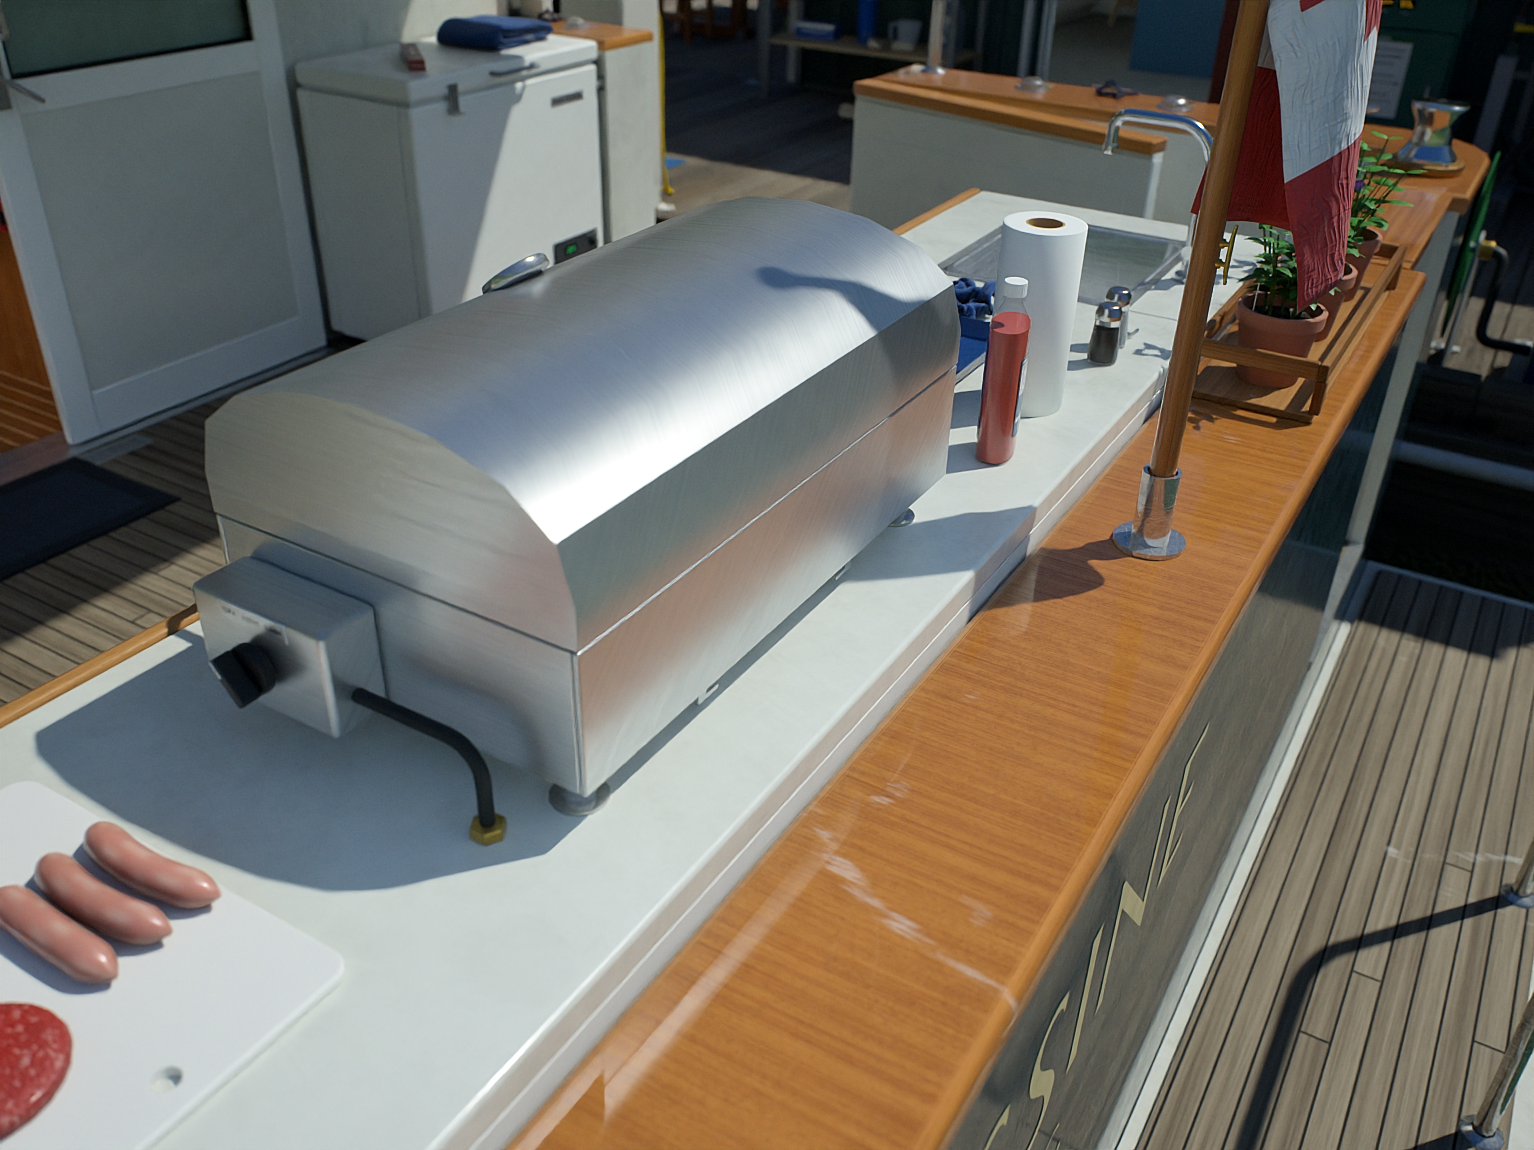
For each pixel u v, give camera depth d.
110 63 3.316
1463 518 3.907
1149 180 3.237
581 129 4.246
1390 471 3.407
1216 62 6.701
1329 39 1.175
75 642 2.756
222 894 0.914
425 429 0.879
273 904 0.919
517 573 0.886
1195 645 1.316
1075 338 1.898
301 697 0.991
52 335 3.379
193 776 1.033
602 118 4.325
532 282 1.161
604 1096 0.851
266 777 1.034
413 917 0.912
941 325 1.295
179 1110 0.767
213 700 1.117
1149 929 1.618
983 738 1.180
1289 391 1.847
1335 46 1.178
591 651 0.904
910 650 1.230
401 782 1.033
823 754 1.113
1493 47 6.134
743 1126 0.835
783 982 0.935
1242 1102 2.157
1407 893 2.576
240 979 0.851
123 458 3.485
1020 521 1.427
